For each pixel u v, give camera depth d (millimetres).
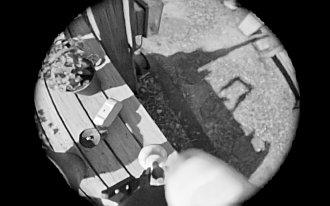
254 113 1413
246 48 1644
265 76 1608
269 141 1375
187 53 1391
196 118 1236
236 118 1335
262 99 1490
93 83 278
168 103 1213
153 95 1198
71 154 262
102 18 267
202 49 1460
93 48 364
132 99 354
